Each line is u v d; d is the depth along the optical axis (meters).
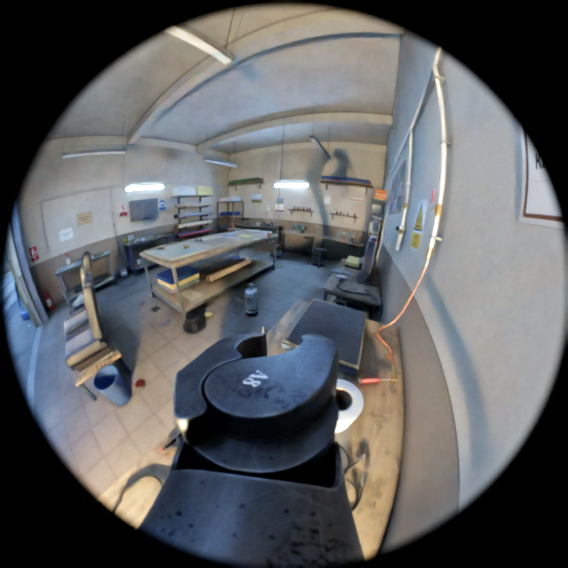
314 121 2.533
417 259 0.831
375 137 2.968
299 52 0.807
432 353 0.434
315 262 4.932
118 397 0.802
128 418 0.766
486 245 0.242
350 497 0.205
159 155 3.098
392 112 1.734
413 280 0.846
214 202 5.679
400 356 0.698
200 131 3.056
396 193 1.706
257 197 5.648
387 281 1.666
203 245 2.520
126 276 3.199
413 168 0.968
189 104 1.760
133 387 1.046
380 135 2.785
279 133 3.633
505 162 0.109
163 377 1.260
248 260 3.718
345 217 4.652
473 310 0.276
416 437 0.291
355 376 0.612
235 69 1.092
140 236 3.565
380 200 2.640
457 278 0.385
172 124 2.320
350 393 0.439
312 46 0.681
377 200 2.666
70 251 1.806
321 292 3.193
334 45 0.612
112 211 2.583
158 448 0.269
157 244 4.153
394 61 0.590
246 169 5.368
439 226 0.556
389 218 2.266
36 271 1.013
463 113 0.183
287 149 4.478
